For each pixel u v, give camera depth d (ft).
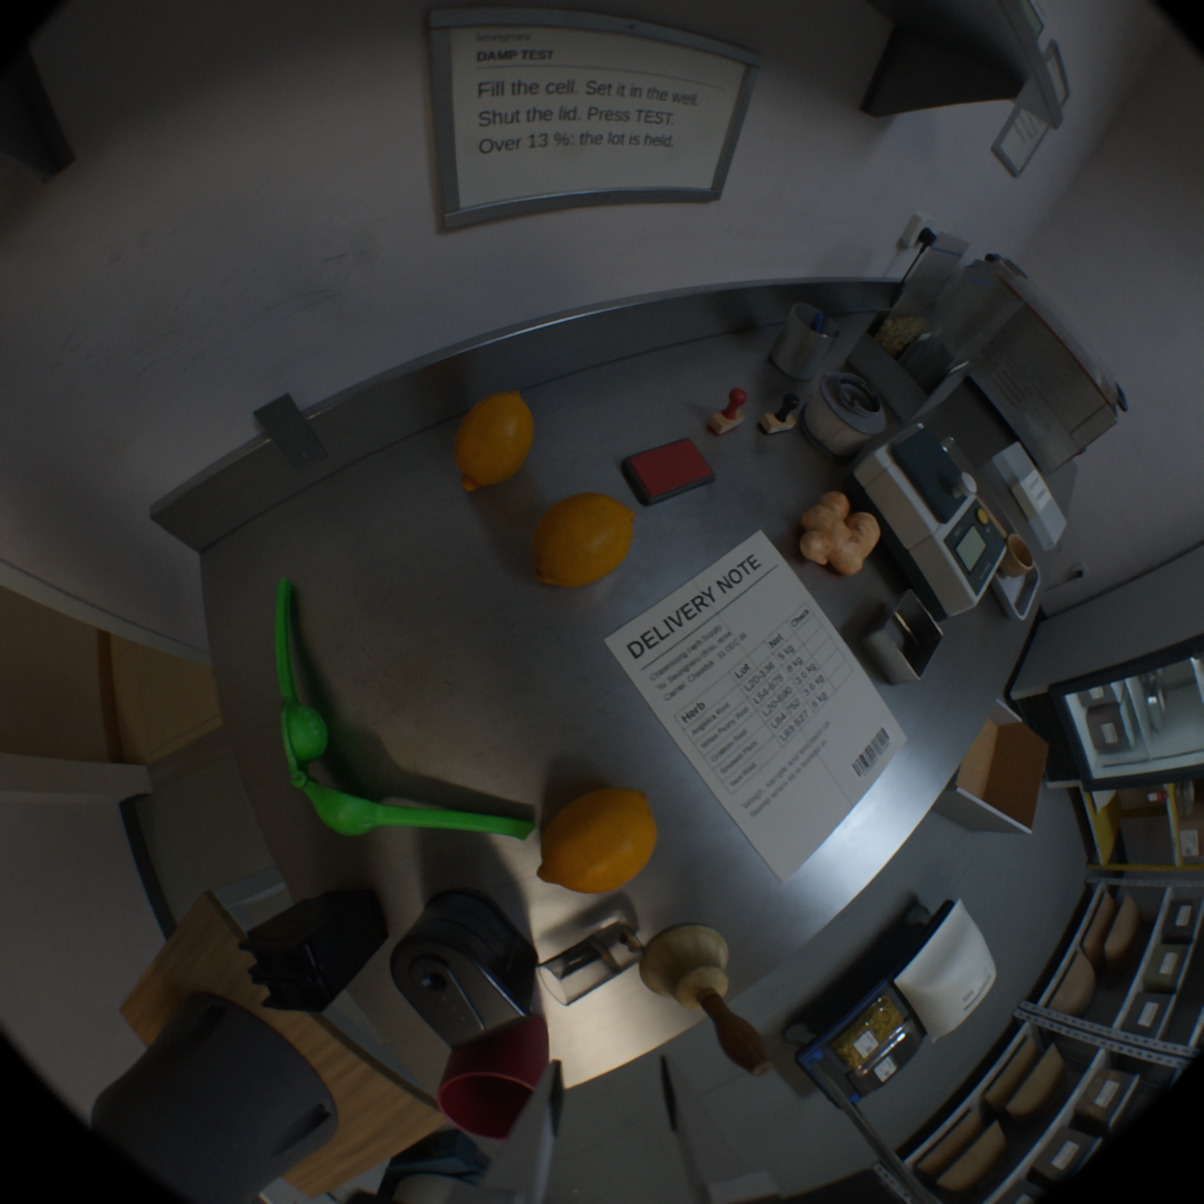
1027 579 1.565
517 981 0.604
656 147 0.895
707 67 0.665
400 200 0.734
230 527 1.140
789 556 1.403
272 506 1.228
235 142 0.363
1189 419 1.650
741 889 0.928
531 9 0.401
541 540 1.107
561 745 1.067
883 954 2.717
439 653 1.125
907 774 1.108
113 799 1.919
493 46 0.467
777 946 0.843
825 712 1.178
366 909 0.721
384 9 0.293
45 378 0.344
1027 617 1.471
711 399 1.672
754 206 1.277
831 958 2.739
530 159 0.792
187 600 1.275
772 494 1.505
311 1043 0.535
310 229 0.654
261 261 0.632
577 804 0.876
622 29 0.504
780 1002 2.504
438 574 1.221
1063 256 2.451
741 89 0.751
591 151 0.839
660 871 0.941
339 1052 0.548
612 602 1.257
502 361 1.371
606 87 0.664
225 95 0.266
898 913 2.953
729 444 1.578
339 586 1.156
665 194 1.059
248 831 2.614
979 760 3.810
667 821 1.006
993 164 1.314
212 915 0.667
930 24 0.364
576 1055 0.638
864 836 1.010
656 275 1.436
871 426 1.461
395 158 0.627
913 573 1.362
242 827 2.612
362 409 1.177
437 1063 0.558
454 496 1.336
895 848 0.990
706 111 0.813
